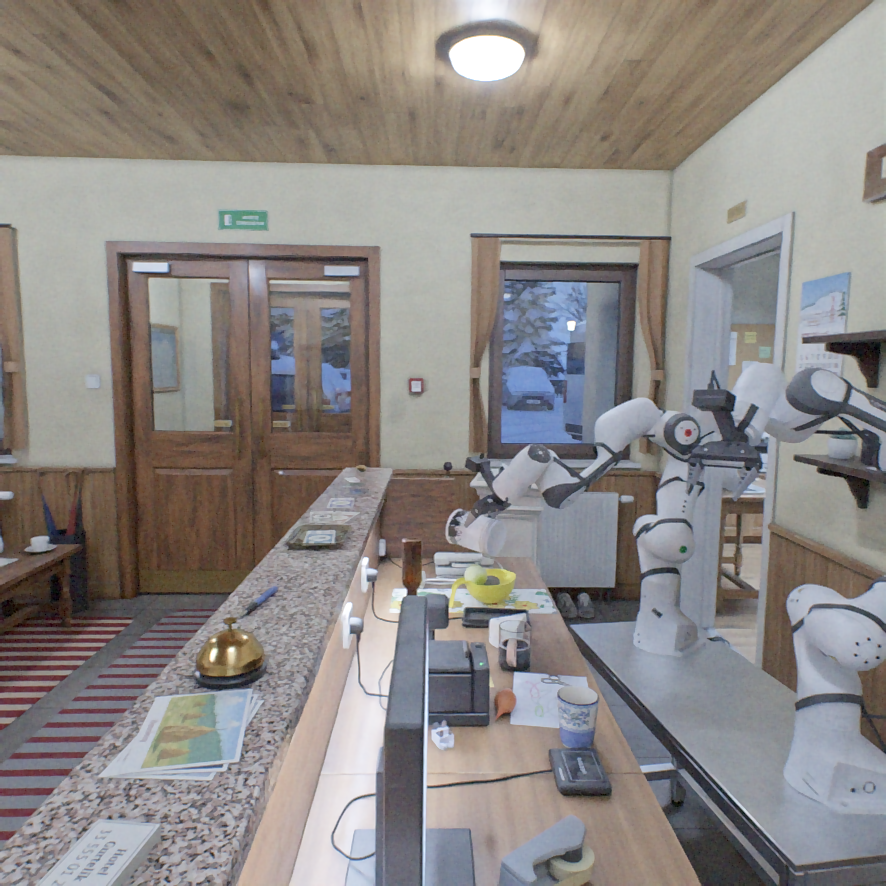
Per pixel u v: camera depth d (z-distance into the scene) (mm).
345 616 1498
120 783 611
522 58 2617
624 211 4129
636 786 1172
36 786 2381
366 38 2523
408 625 951
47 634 3715
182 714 726
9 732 2736
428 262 4132
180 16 2390
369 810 1100
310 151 3832
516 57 2531
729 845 2128
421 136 3563
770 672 2837
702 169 3649
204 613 4046
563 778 1158
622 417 1914
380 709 1424
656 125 3373
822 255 2517
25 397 4159
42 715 2869
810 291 2584
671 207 4117
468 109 3189
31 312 4104
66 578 3789
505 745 1293
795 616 1388
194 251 4076
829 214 2477
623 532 4331
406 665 823
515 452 4379
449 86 2935
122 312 4132
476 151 3795
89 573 4271
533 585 2256
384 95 3040
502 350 4305
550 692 1507
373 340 4161
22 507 4218
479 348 4127
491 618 1913
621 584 4363
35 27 2490
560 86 2924
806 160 2634
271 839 841
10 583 3210
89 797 592
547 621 1934
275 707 749
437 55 2650
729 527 5808
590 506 4193
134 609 4118
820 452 2515
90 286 4096
